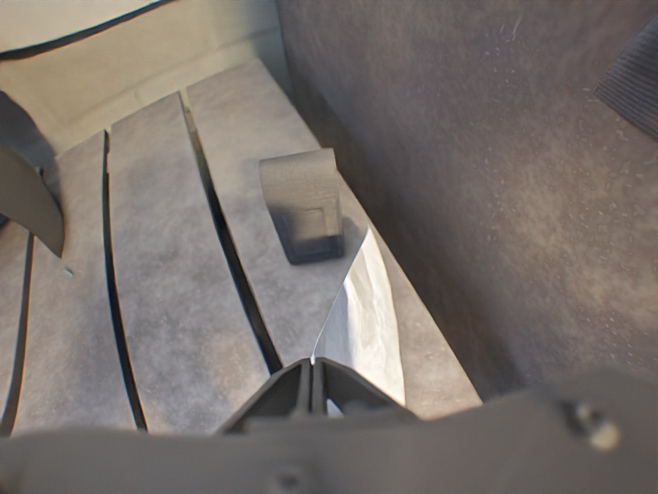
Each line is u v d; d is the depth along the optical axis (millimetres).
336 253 305
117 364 275
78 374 269
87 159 433
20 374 280
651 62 67
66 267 336
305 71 515
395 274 305
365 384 87
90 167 422
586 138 132
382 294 244
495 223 240
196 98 471
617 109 77
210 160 397
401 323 281
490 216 243
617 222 131
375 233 328
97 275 327
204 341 285
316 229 264
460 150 244
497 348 305
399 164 357
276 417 93
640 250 124
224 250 336
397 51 257
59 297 316
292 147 395
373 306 222
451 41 192
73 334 292
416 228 387
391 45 260
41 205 309
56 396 258
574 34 114
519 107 167
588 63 114
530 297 228
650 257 121
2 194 258
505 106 178
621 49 102
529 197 193
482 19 157
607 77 76
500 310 278
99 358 278
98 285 321
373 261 248
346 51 345
